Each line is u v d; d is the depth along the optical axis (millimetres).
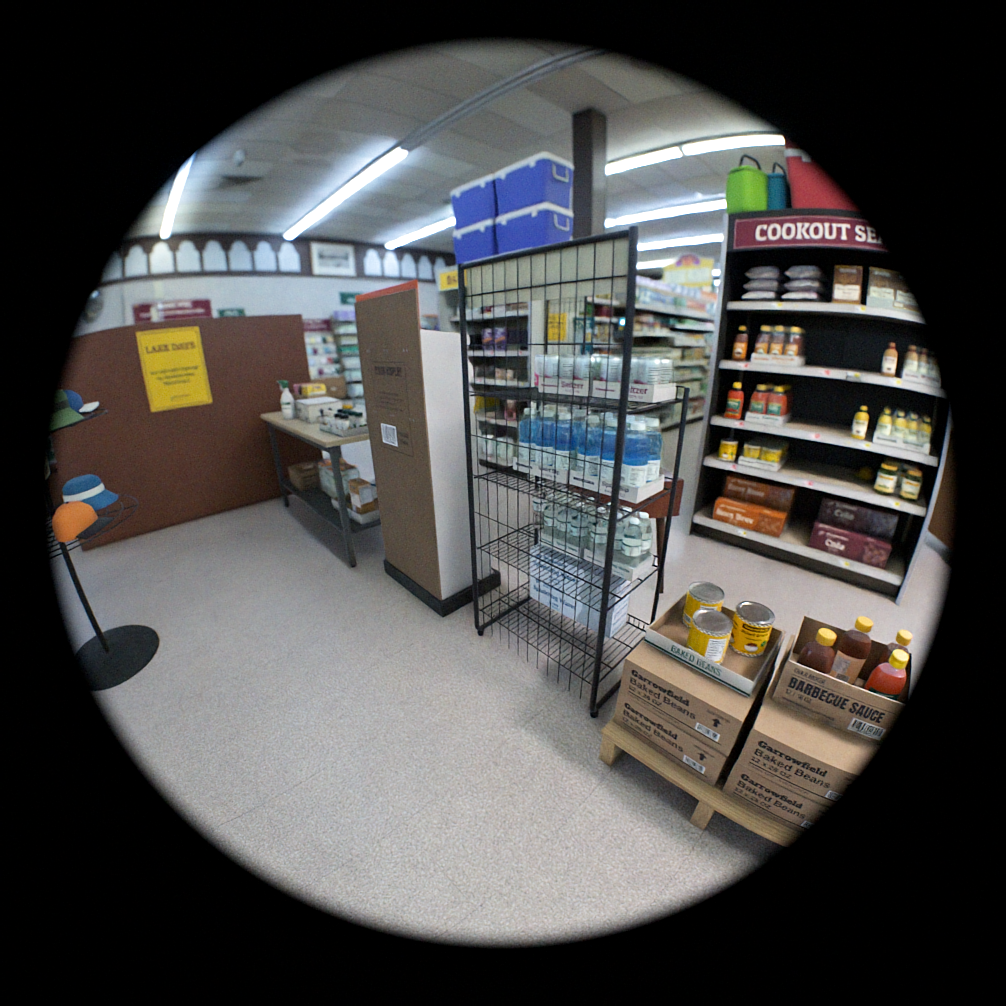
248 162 4242
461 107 3513
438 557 1745
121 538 2556
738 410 2219
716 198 6040
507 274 1099
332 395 9020
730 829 919
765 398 2098
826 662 805
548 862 890
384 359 1629
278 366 3072
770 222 1748
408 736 1256
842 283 1691
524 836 957
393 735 1259
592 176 3838
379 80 2959
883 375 1662
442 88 3219
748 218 1815
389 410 1708
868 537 1880
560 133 4210
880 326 1859
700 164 4788
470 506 1489
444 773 1134
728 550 2367
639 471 1180
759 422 2142
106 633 1602
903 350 1800
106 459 2387
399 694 1423
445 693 1429
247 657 1574
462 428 1656
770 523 2196
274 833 924
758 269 1977
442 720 1318
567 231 3105
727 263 1999
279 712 1324
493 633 1734
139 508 2609
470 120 3894
